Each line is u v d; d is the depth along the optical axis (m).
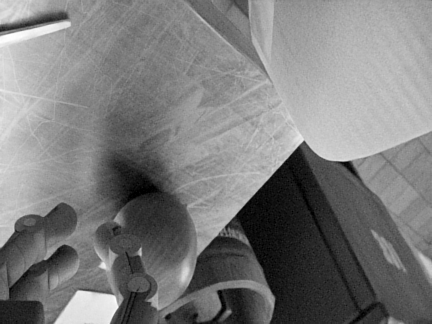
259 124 0.400
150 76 0.330
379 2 0.216
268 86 0.378
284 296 1.169
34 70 0.295
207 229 0.463
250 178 0.440
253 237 1.269
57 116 0.322
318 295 1.113
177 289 0.361
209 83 0.354
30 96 0.305
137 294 0.206
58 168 0.349
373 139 0.271
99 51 0.304
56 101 0.315
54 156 0.341
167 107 0.353
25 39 0.278
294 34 0.269
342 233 1.114
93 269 0.435
